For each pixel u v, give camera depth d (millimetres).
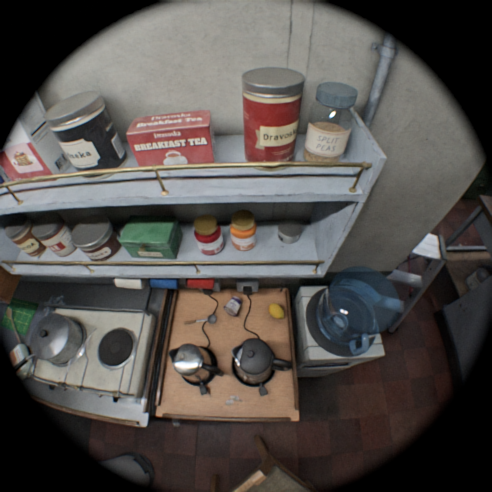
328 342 865
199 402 841
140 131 347
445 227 2359
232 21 305
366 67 351
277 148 357
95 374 794
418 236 753
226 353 945
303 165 322
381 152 306
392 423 1384
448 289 1937
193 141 364
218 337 984
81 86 375
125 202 380
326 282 1058
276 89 282
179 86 391
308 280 1042
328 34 314
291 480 926
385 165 522
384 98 394
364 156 343
